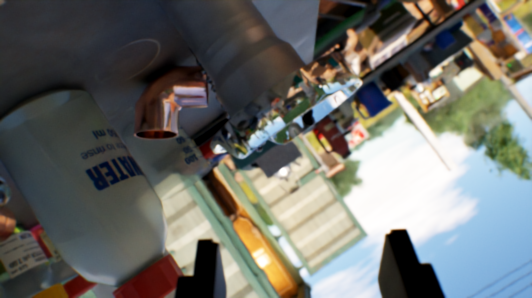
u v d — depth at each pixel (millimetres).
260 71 194
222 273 156
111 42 236
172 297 564
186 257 4295
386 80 2231
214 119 538
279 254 6612
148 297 228
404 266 137
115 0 205
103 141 240
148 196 242
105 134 244
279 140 252
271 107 175
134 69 281
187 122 473
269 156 2394
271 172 2387
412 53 2352
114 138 250
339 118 2461
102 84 272
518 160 44891
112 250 222
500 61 5658
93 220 220
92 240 219
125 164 242
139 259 230
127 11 219
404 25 3003
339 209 6690
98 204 223
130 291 228
